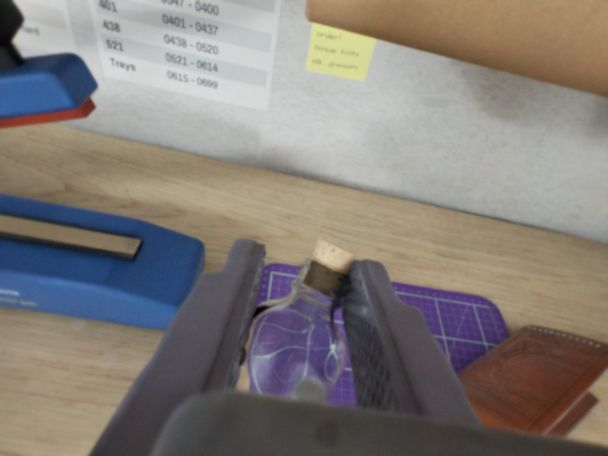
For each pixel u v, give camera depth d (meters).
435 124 0.508
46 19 0.448
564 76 0.224
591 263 0.568
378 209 0.549
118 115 0.535
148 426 0.056
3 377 0.307
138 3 0.427
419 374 0.078
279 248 0.460
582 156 0.527
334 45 0.444
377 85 0.475
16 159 0.468
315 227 0.497
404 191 0.595
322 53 0.451
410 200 0.607
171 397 0.061
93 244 0.323
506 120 0.496
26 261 0.309
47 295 0.316
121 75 0.490
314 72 0.469
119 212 0.446
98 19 0.443
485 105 0.484
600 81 0.221
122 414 0.057
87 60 0.481
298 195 0.533
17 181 0.445
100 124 0.548
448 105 0.487
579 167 0.540
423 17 0.197
